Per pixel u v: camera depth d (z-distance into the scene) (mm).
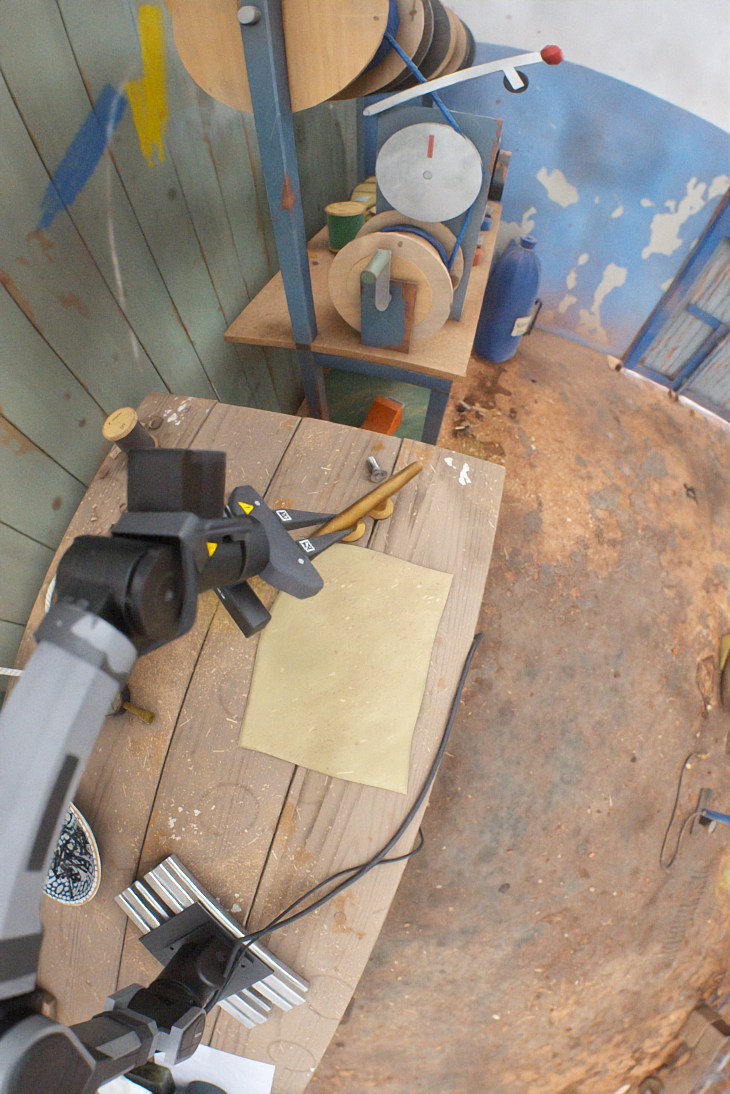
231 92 227
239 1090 210
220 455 243
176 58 211
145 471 209
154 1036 125
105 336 483
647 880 970
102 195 316
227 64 184
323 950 331
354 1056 729
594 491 1519
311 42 161
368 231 528
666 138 598
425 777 411
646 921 902
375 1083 657
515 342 1603
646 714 1209
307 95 236
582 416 1663
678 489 1543
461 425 1612
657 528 1468
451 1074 670
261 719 430
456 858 1063
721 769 1104
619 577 1391
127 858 360
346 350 655
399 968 908
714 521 1492
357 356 664
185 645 459
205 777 406
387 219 496
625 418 1677
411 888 1028
